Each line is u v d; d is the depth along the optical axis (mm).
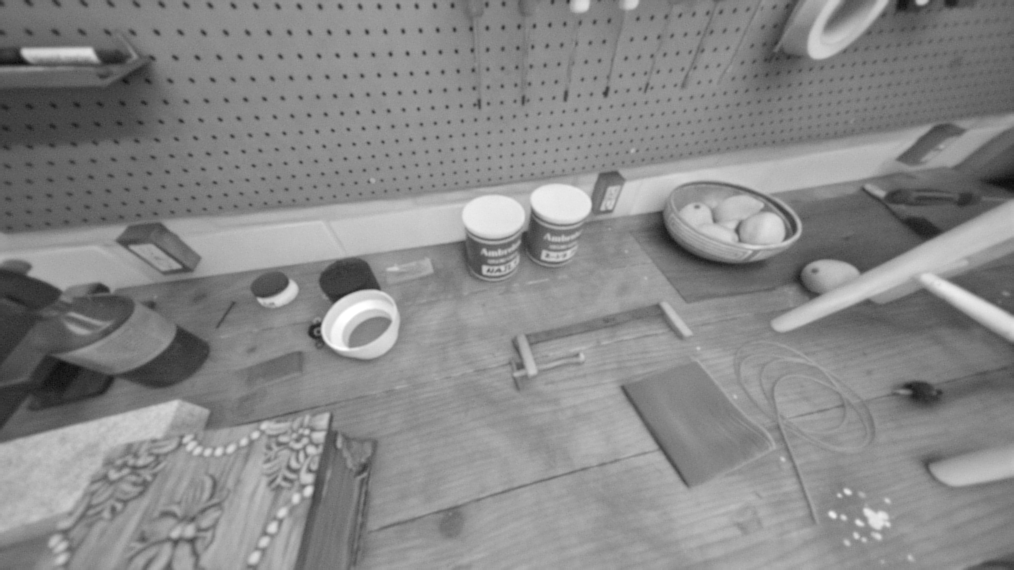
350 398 518
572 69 519
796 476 454
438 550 395
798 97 671
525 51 442
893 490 447
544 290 674
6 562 396
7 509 378
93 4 364
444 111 523
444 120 534
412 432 483
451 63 473
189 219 597
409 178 604
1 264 379
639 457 463
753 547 403
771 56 534
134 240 563
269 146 508
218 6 382
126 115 444
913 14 592
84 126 445
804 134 757
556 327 611
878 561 399
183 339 525
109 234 588
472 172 624
